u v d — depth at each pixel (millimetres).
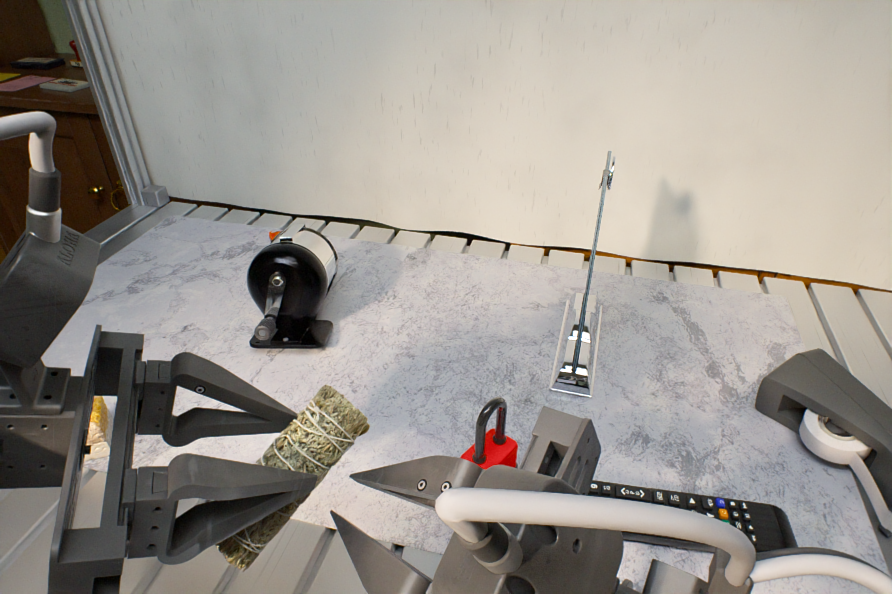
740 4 637
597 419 569
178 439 335
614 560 181
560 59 709
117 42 856
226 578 444
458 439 548
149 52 853
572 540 170
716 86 687
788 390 536
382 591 252
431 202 866
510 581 157
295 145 872
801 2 622
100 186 1457
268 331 604
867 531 469
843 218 734
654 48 683
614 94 724
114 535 234
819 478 512
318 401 330
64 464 267
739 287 765
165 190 962
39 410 248
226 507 291
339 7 752
